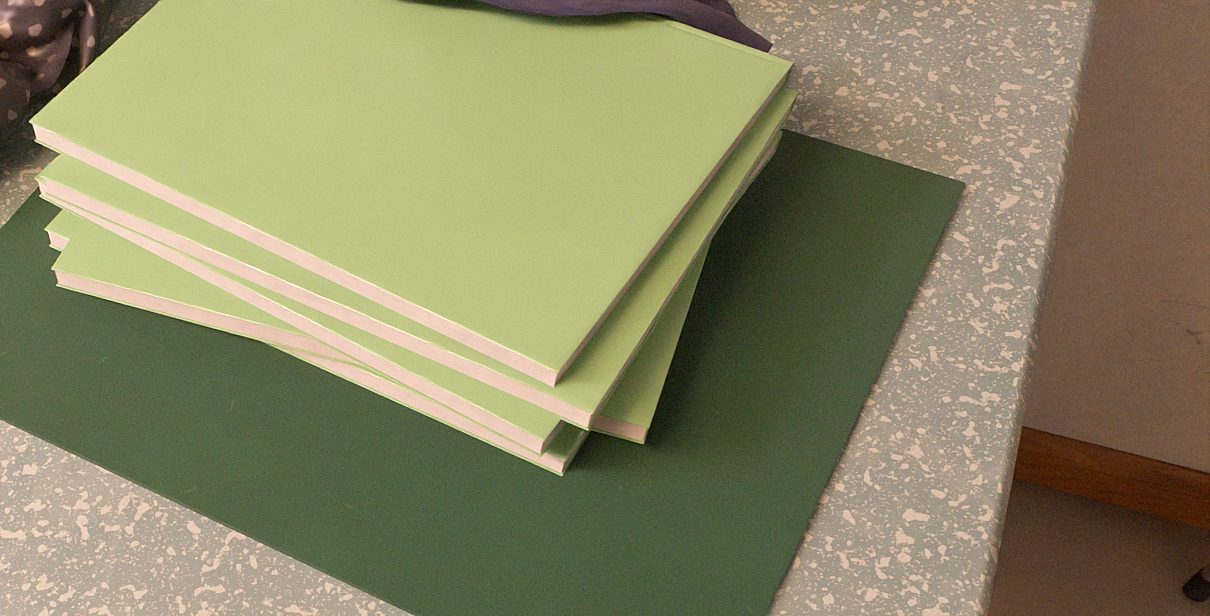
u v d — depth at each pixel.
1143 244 1.134
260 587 0.412
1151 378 1.249
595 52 0.451
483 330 0.394
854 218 0.460
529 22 0.462
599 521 0.408
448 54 0.458
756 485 0.409
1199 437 1.284
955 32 0.506
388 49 0.463
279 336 0.443
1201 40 0.973
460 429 0.431
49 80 0.520
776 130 0.446
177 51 0.474
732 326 0.442
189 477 0.433
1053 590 1.349
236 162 0.442
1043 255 0.448
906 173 0.469
